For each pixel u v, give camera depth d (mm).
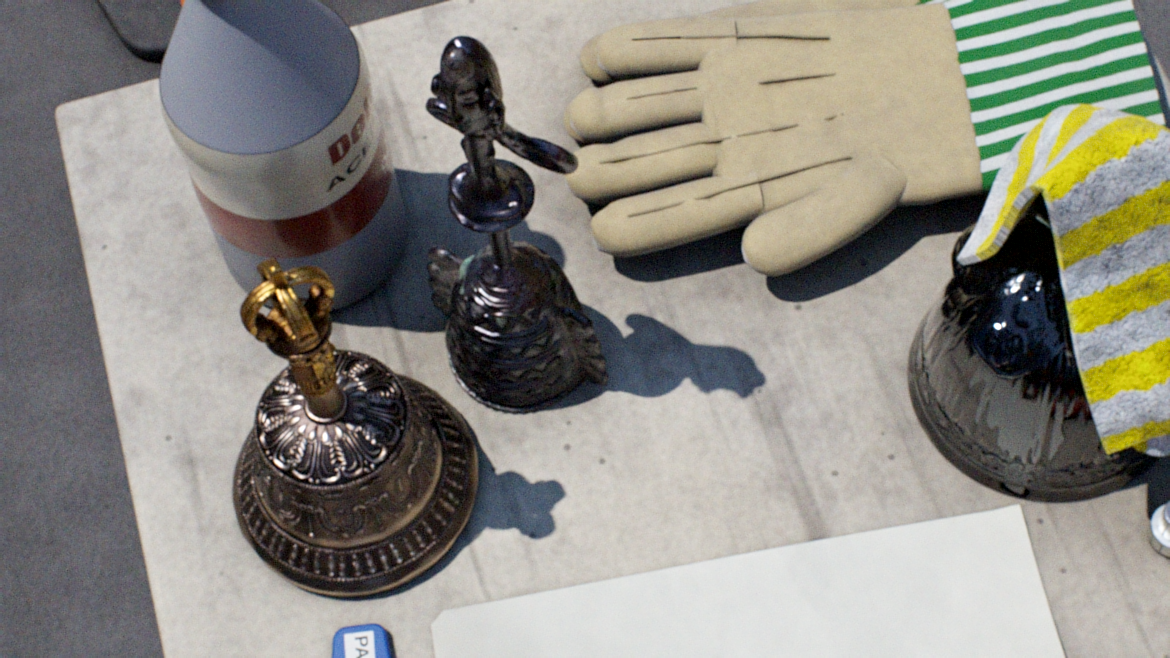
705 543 818
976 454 814
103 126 933
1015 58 886
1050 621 792
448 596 814
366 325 875
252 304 692
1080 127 728
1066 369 766
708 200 858
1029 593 799
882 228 884
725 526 821
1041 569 805
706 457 837
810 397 847
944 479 826
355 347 870
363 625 803
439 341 869
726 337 863
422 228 897
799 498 826
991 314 759
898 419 840
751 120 875
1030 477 809
